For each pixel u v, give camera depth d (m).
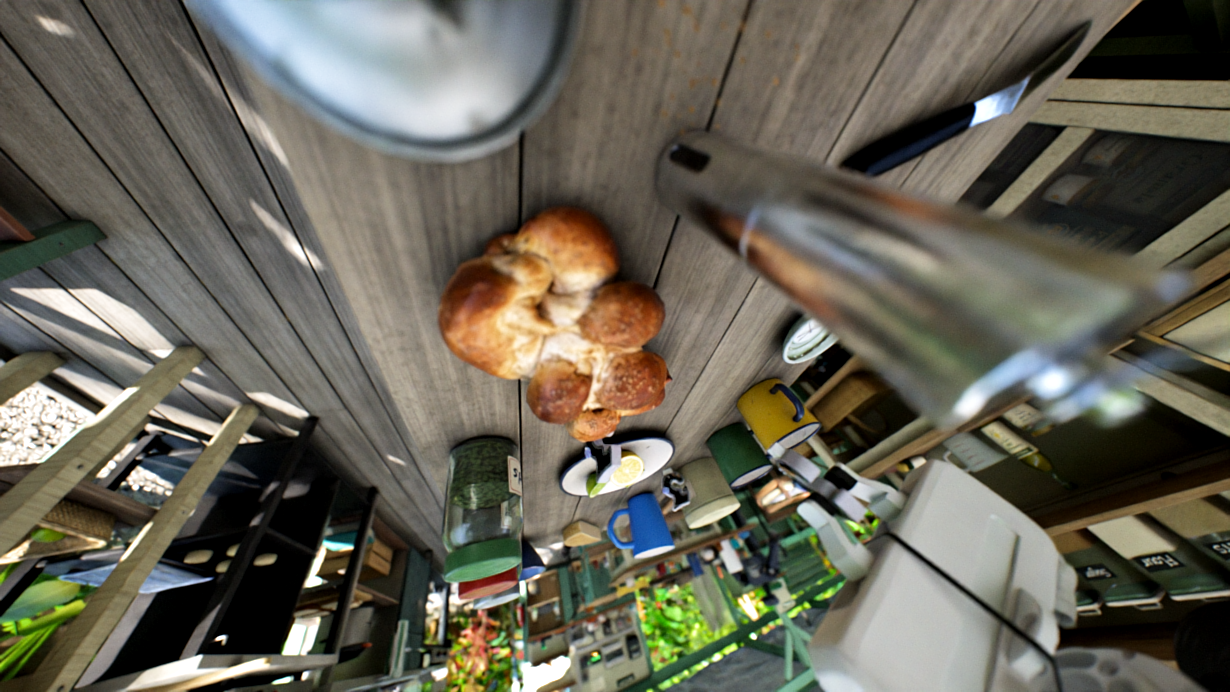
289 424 1.204
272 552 1.028
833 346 1.561
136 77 0.516
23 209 0.580
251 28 0.058
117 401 0.706
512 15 0.065
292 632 1.774
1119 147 0.630
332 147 0.126
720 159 0.129
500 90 0.076
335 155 0.128
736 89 0.157
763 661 4.210
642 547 0.550
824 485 0.210
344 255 0.157
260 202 0.697
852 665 0.131
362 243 0.156
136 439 1.004
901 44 0.163
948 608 0.147
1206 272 0.535
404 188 0.145
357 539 1.506
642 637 4.673
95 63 0.492
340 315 0.954
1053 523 0.818
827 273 0.083
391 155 0.134
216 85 0.553
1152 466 0.787
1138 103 0.601
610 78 0.138
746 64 0.150
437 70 0.066
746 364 0.373
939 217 0.066
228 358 0.936
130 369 0.865
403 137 0.080
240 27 0.058
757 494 4.662
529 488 0.444
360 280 0.168
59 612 1.444
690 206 0.147
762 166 0.110
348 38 0.058
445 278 0.183
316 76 0.065
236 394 1.035
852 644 0.137
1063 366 0.054
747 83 0.156
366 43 0.059
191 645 0.690
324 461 1.258
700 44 0.139
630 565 2.501
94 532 0.675
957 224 0.064
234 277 0.787
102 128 0.543
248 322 0.879
